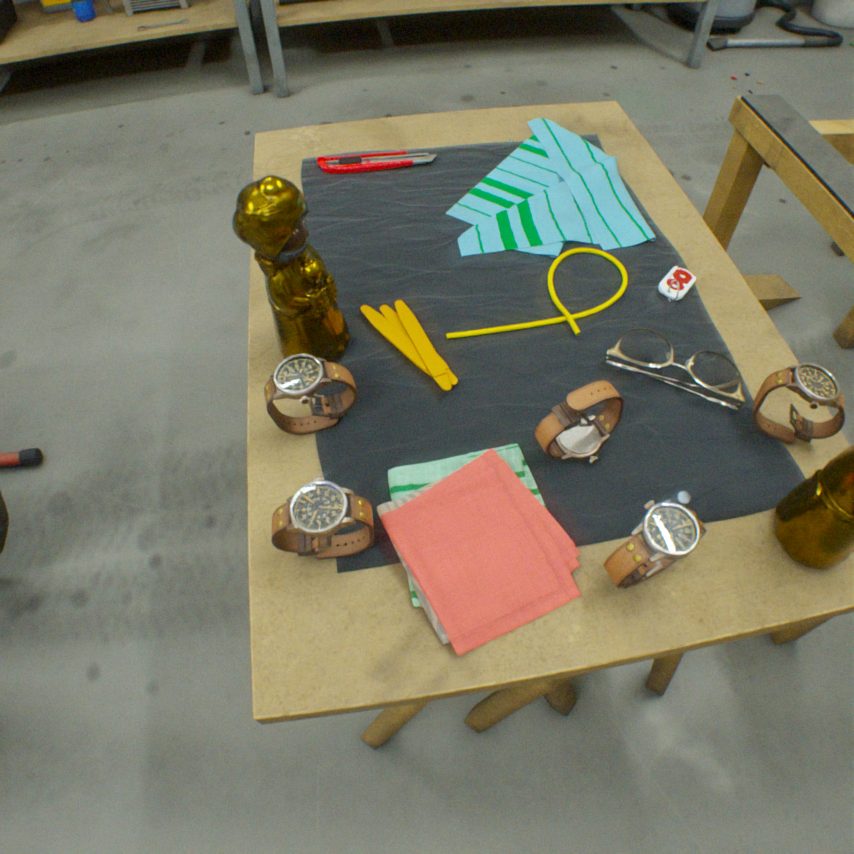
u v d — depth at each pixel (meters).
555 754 0.903
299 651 0.460
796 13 2.536
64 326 1.465
